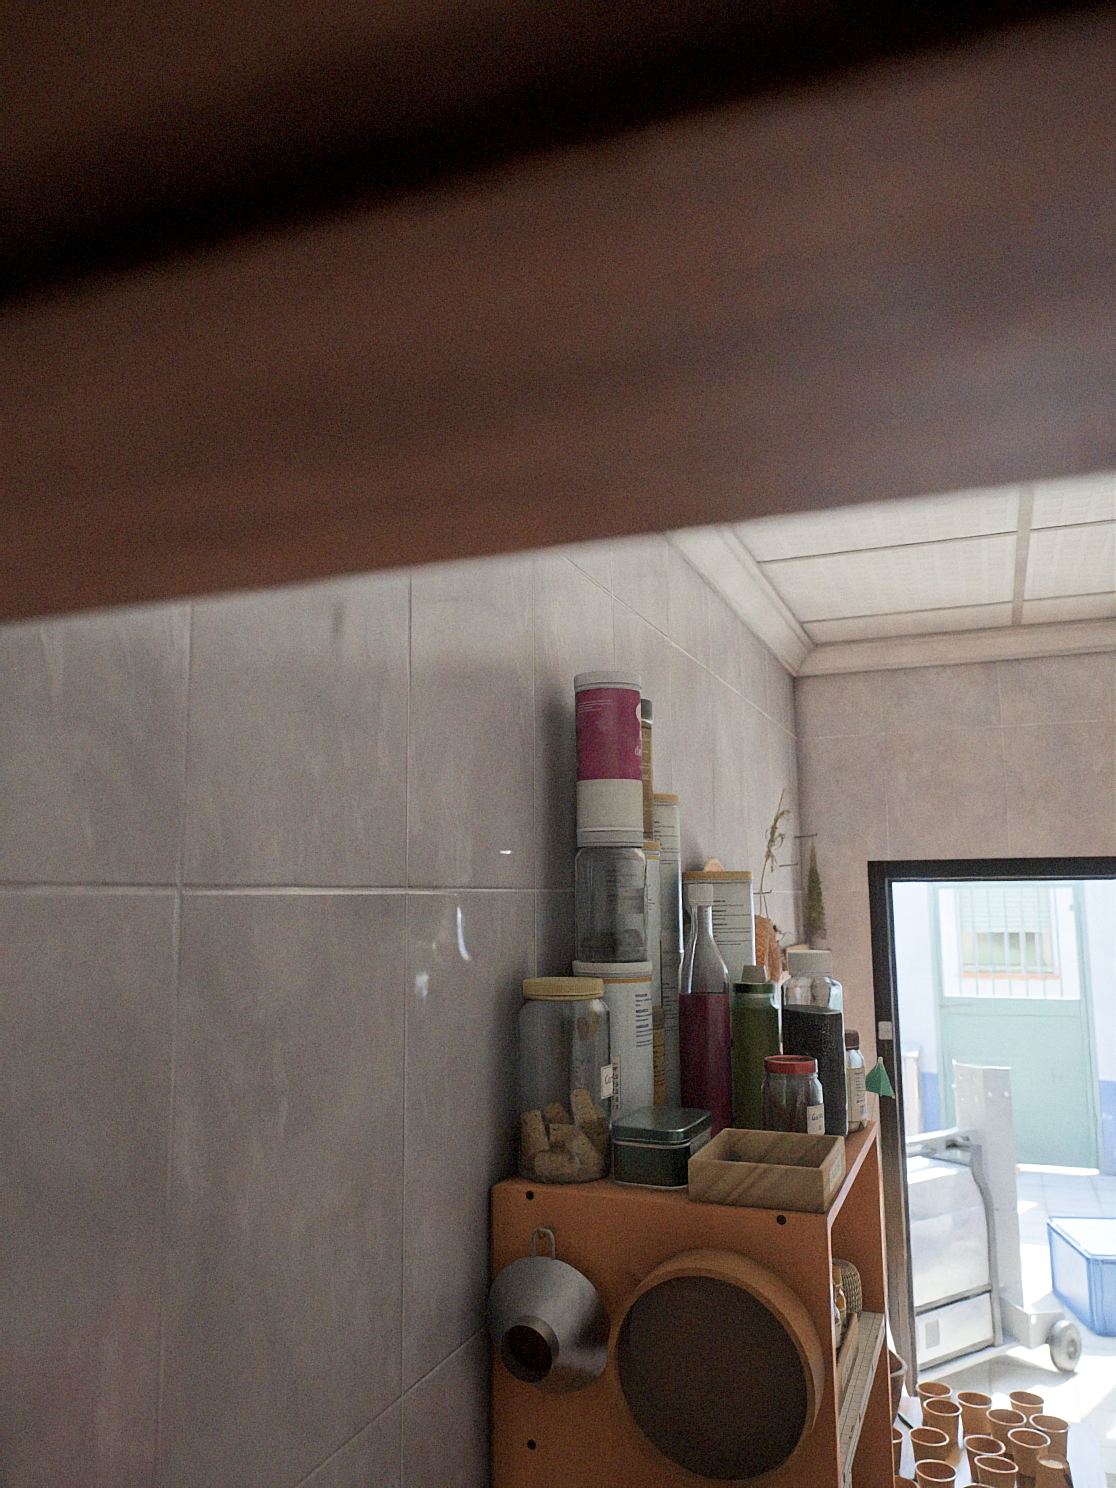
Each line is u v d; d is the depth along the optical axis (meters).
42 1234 0.656
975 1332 4.179
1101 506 2.171
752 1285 1.036
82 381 0.142
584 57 0.096
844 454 0.183
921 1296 4.043
